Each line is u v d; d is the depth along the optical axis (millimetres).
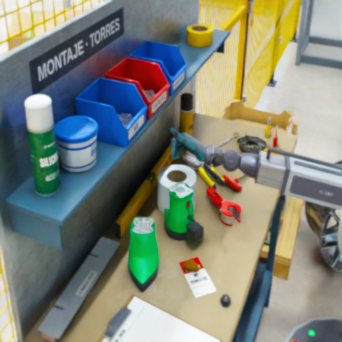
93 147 1233
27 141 1183
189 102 2093
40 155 1099
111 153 1315
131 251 1493
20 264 1244
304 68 5633
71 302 1398
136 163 1853
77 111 1356
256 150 2126
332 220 3339
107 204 1672
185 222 1634
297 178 1622
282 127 2862
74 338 1328
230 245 1647
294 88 5161
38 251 1313
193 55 1939
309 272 2927
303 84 5252
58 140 1204
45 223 1122
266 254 2853
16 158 1154
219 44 2058
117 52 1550
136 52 1666
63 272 1463
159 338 1327
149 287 1485
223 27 3018
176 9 1974
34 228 1146
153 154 2008
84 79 1387
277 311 2678
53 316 1355
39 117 1062
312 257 3035
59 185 1167
